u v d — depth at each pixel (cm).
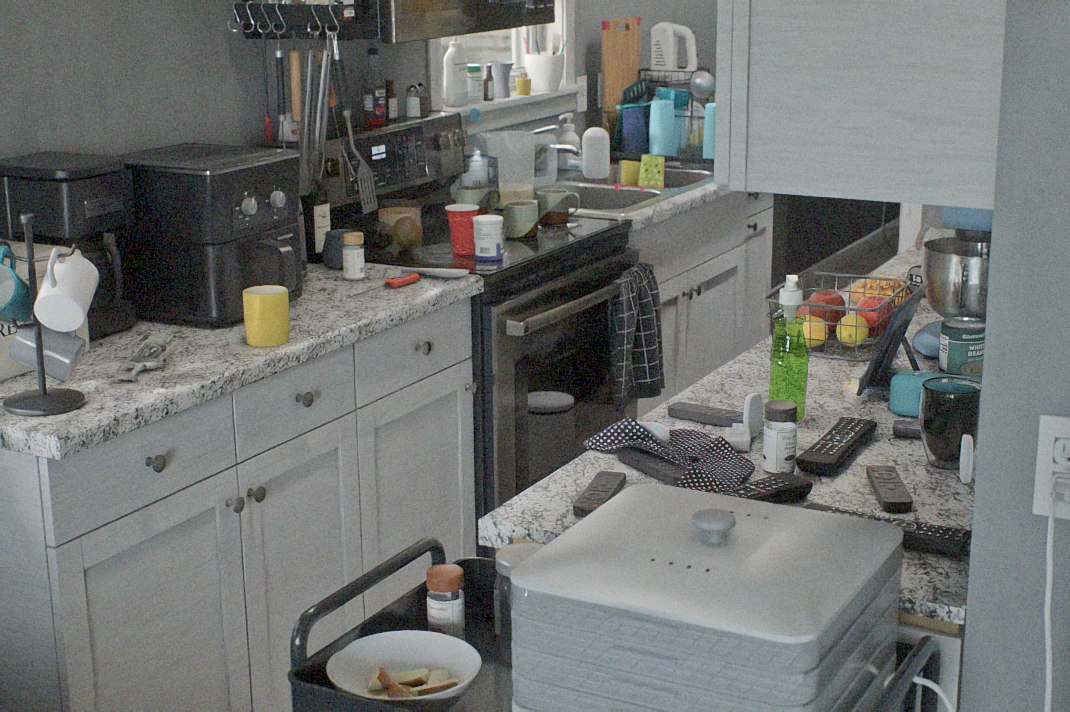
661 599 157.4
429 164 426.9
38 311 256.0
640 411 452.9
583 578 162.0
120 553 269.6
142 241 314.7
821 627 151.9
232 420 290.7
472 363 365.6
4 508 258.1
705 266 480.6
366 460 331.0
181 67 358.1
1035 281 171.0
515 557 195.6
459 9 376.7
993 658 183.3
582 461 235.0
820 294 305.9
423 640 191.4
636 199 468.7
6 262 279.3
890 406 255.0
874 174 178.3
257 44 380.4
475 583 211.1
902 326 268.1
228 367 286.2
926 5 171.2
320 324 316.0
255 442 297.4
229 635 297.3
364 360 326.0
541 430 443.3
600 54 539.2
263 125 386.1
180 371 283.9
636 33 542.6
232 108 375.2
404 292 342.4
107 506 264.3
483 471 371.5
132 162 313.3
